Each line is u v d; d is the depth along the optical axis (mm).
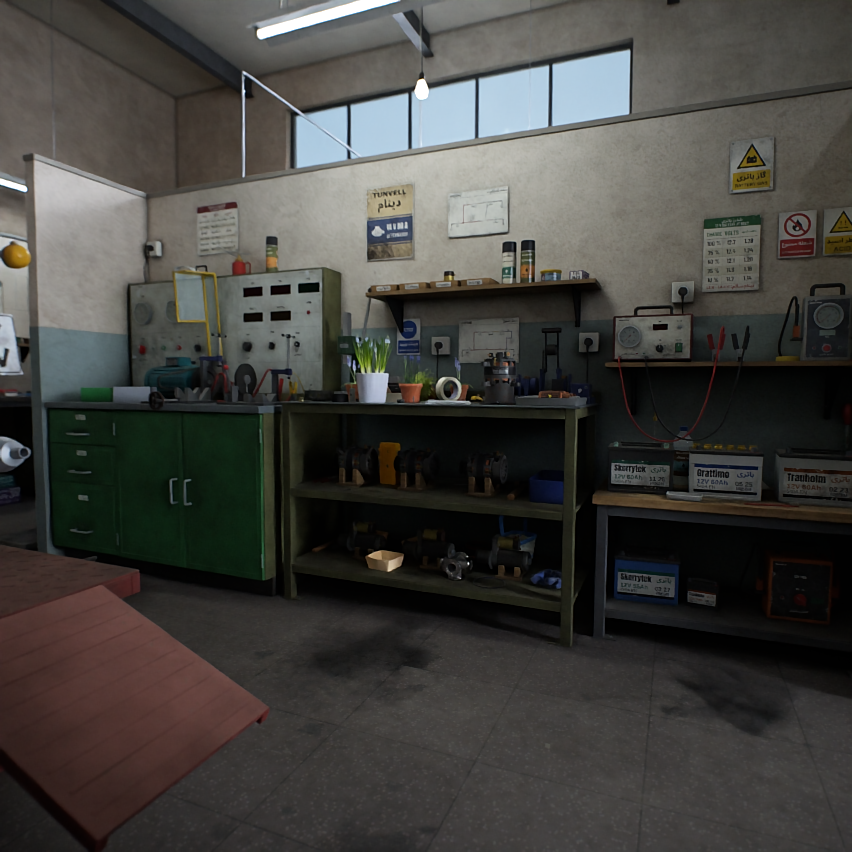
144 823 1255
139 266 3579
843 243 2243
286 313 3059
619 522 2635
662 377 2530
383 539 2700
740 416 2422
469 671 1957
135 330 3481
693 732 1607
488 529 2875
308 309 3006
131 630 1214
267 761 1474
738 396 2421
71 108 5446
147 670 1128
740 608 2204
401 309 2974
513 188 2731
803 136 2278
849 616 2123
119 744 956
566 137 2625
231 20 5167
